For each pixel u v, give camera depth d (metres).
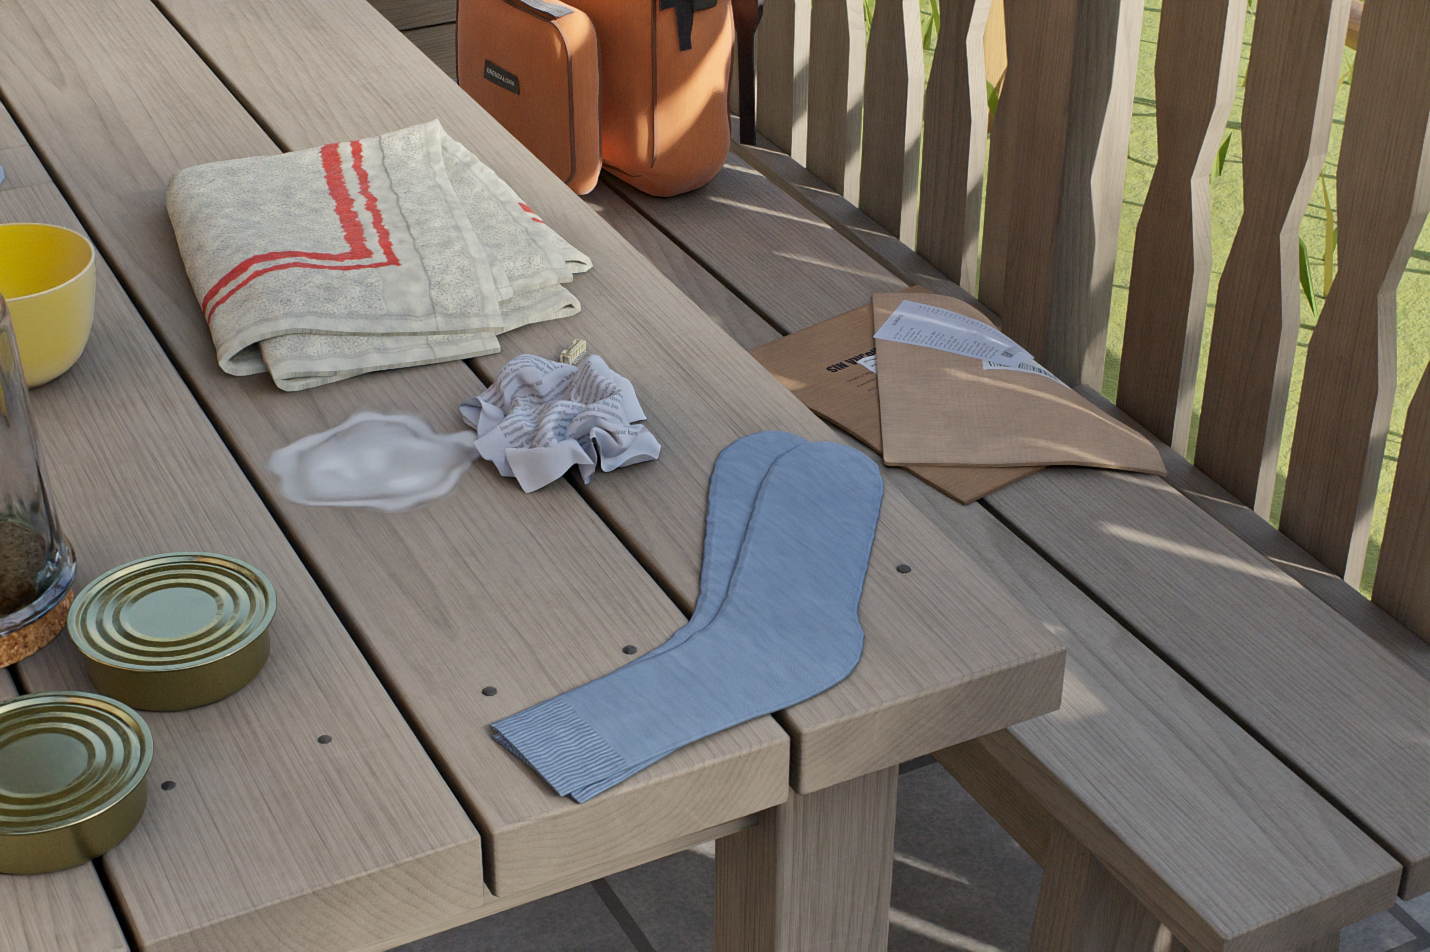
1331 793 1.466
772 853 1.151
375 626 1.098
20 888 0.943
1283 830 1.433
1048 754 1.495
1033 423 1.825
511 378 1.248
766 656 1.072
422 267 1.340
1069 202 2.215
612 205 2.178
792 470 1.209
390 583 1.128
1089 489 1.763
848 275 2.060
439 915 0.982
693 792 1.018
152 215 1.470
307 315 1.297
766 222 2.149
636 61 2.094
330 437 1.243
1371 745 1.504
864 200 2.671
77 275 1.248
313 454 1.228
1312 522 2.076
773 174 2.772
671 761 1.014
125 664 1.022
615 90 2.125
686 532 1.167
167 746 1.020
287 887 0.944
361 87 1.646
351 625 1.103
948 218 2.513
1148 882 1.412
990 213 2.434
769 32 2.781
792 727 1.039
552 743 1.017
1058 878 1.554
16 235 1.304
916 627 1.099
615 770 1.003
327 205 1.409
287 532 1.175
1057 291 2.263
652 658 1.071
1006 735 1.521
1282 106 1.976
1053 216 2.221
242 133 1.578
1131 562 1.680
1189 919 1.381
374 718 1.038
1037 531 1.714
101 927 0.924
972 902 2.034
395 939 1.082
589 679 1.064
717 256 2.090
